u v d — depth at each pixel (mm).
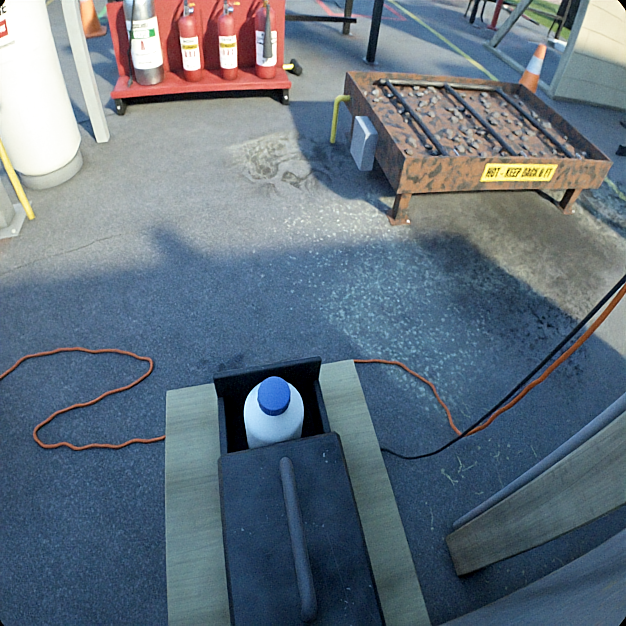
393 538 549
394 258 1482
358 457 621
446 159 1395
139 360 1108
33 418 962
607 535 892
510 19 3262
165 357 1123
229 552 392
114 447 938
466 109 1808
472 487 964
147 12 1789
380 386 1128
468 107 1790
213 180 1698
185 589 484
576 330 503
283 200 1650
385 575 518
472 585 820
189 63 2022
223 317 1233
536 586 727
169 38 2062
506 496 689
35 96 1315
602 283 1522
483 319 1328
